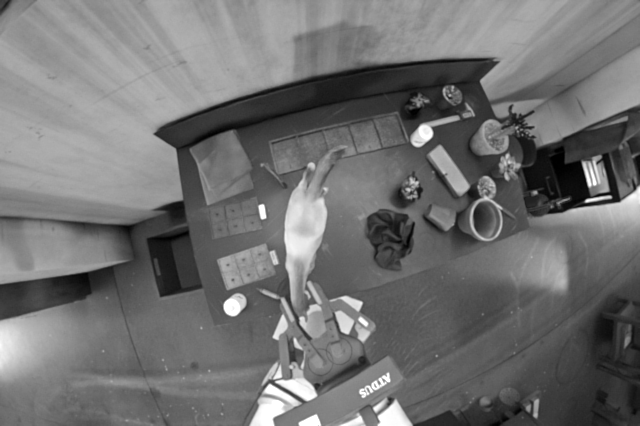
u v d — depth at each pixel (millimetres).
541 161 1253
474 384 1326
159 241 1294
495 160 648
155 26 278
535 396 1276
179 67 387
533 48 507
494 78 705
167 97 457
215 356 1367
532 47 502
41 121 323
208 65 411
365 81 585
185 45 341
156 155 693
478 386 1323
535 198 1083
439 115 661
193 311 1394
